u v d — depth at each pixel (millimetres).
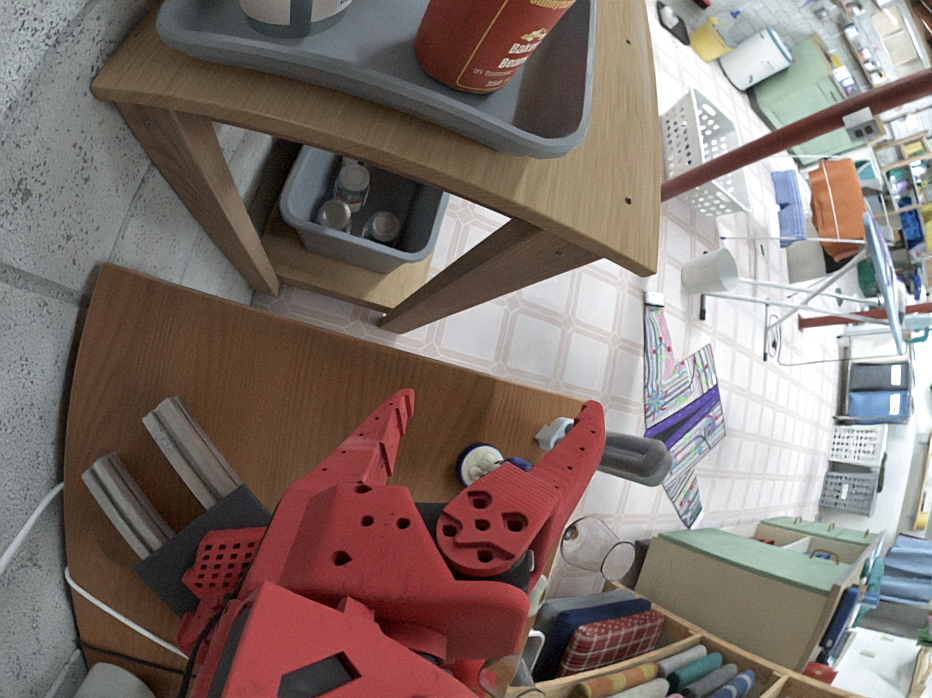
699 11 1846
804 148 2170
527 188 241
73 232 191
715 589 909
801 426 2009
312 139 207
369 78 168
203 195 344
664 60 1729
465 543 71
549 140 202
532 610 297
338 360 298
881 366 1953
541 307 1241
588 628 859
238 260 619
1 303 123
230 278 697
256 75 183
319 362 293
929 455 1311
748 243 1805
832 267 1431
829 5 1042
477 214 1186
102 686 132
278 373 281
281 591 53
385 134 210
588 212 258
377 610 63
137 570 189
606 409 1310
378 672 50
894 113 1395
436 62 202
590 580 1253
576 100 223
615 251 265
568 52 248
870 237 688
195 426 243
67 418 225
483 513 78
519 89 244
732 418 1619
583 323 1297
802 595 615
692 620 926
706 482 1521
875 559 796
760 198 1957
